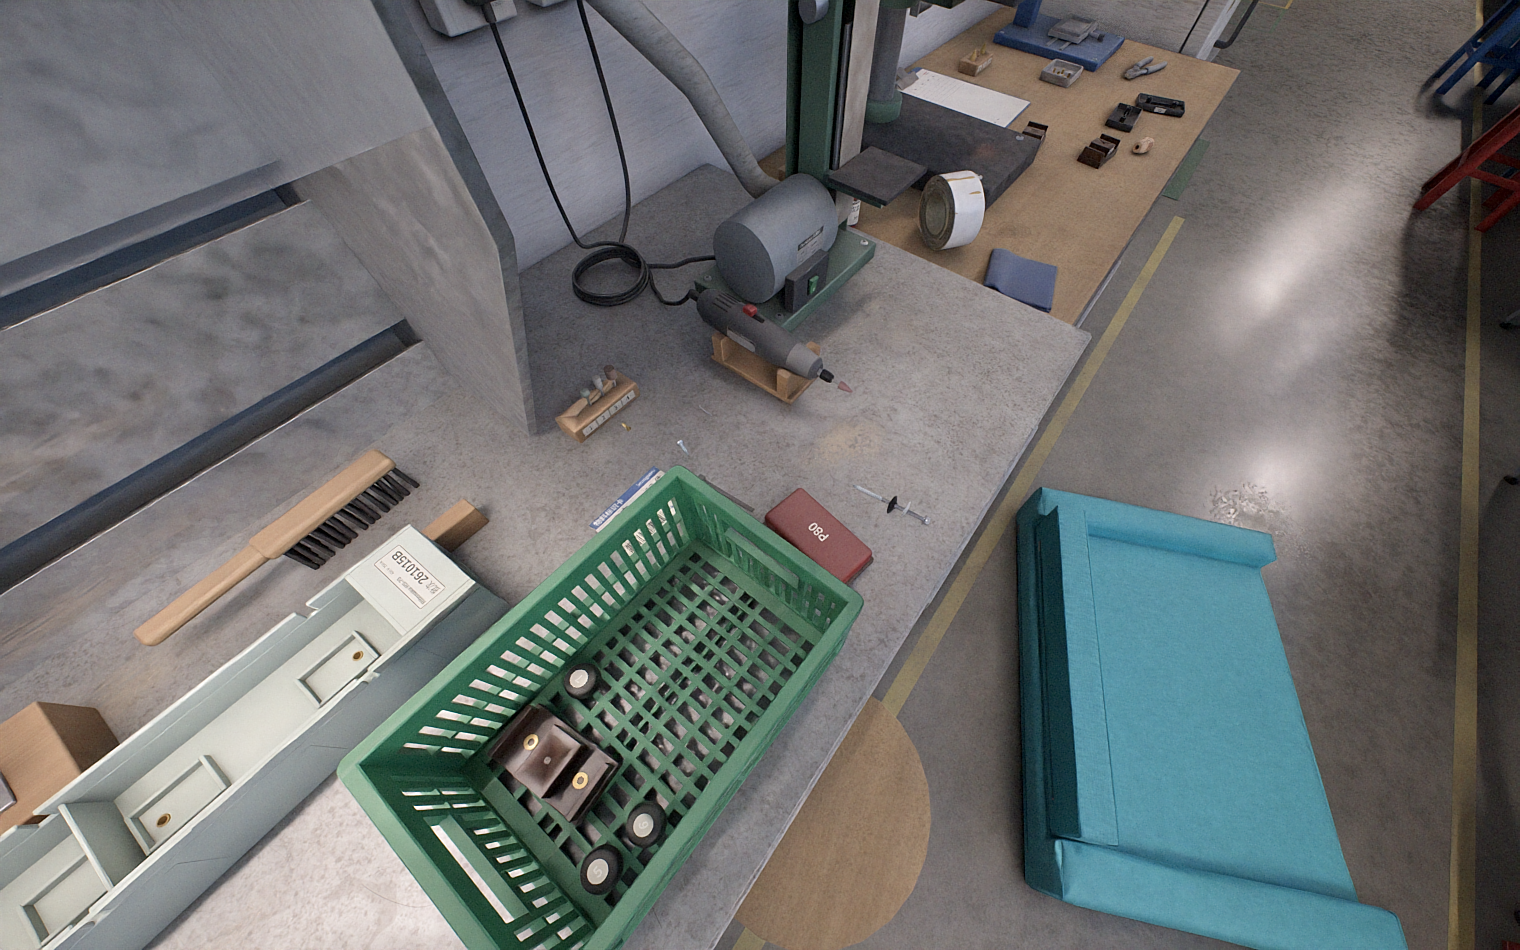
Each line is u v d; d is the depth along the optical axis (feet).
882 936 3.360
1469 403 6.116
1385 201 8.475
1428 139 9.724
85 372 1.201
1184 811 3.491
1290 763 3.675
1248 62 11.351
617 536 1.258
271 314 1.420
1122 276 7.141
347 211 1.241
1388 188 8.701
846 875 1.912
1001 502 5.136
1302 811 3.522
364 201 1.112
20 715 1.234
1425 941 3.457
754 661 1.454
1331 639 4.530
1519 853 3.743
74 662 1.423
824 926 1.834
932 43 4.267
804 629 1.510
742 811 1.303
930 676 4.230
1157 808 3.493
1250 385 6.130
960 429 1.979
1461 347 6.640
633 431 1.912
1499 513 5.305
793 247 1.992
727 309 1.945
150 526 1.451
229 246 1.283
